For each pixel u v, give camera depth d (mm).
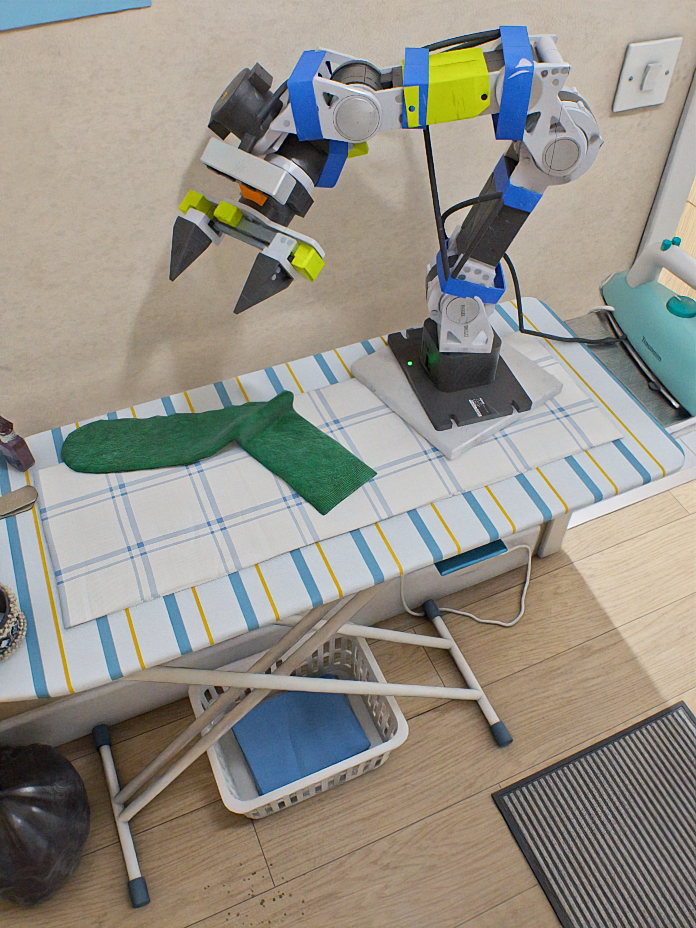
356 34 767
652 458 897
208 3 690
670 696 1598
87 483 864
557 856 1385
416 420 907
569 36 868
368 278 1009
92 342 903
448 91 663
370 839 1412
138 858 1387
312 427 911
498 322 1060
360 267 990
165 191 806
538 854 1385
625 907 1324
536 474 880
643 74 939
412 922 1318
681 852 1384
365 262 987
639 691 1606
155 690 1525
